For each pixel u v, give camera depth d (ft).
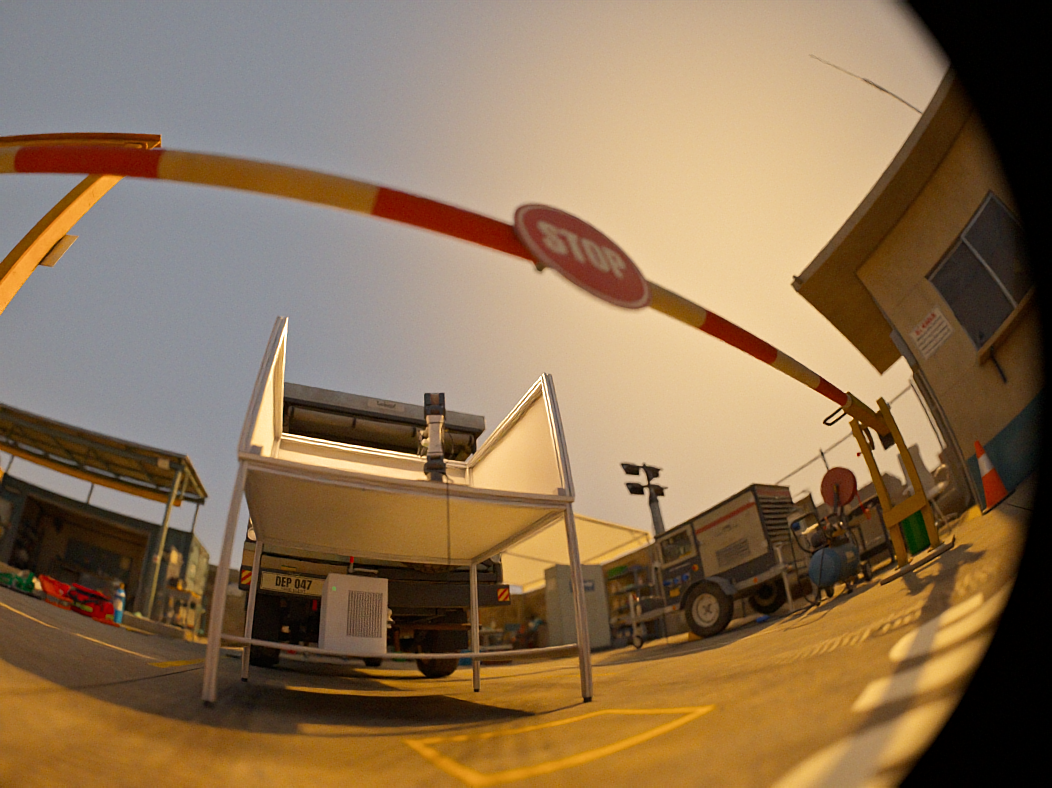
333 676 8.869
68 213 4.396
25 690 1.037
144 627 12.768
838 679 1.187
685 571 12.806
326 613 4.261
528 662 18.929
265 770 1.334
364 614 4.393
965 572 1.145
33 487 22.218
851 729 0.589
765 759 0.779
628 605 24.094
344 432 11.561
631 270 3.138
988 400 3.194
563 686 5.481
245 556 7.551
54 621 4.542
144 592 22.465
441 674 10.258
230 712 2.540
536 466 6.224
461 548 6.758
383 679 9.094
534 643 32.936
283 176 2.404
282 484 4.570
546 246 2.793
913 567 3.182
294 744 1.944
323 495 4.801
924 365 5.362
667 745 1.427
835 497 8.258
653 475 18.582
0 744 0.435
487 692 5.765
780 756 0.737
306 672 9.229
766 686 1.846
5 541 18.713
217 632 2.974
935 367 4.992
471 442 11.277
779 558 8.900
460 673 12.336
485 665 19.406
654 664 6.166
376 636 4.273
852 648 1.595
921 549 4.800
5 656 1.365
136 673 3.037
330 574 4.558
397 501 4.914
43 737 0.692
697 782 0.851
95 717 1.235
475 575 7.298
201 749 1.398
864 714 0.622
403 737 2.478
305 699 4.158
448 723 3.096
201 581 29.319
